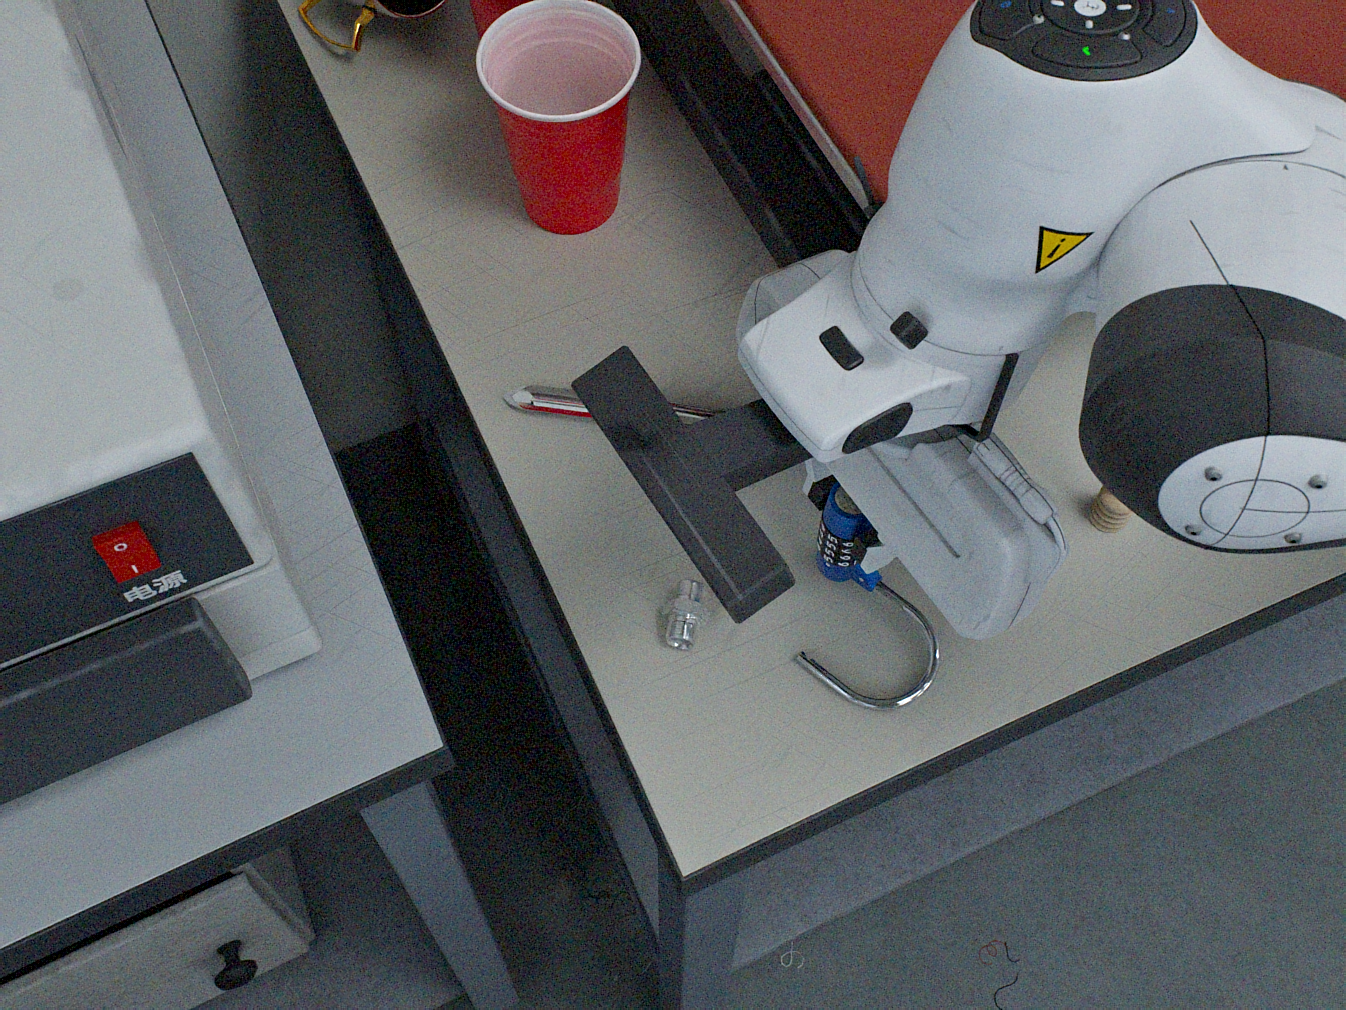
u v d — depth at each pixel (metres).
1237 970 1.432
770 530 0.788
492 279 0.882
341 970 1.326
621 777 1.330
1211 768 1.534
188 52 1.138
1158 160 0.500
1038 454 0.811
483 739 1.559
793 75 0.742
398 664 0.751
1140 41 0.469
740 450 0.582
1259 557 0.776
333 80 0.972
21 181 0.617
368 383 1.578
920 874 1.283
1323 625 1.402
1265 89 0.499
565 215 0.879
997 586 0.613
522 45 0.850
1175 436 0.457
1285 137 0.495
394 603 1.645
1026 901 1.465
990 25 0.486
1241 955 1.439
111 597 0.613
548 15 0.843
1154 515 0.481
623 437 0.586
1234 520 0.468
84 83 0.657
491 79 0.833
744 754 0.722
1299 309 0.451
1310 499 0.457
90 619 0.619
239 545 0.623
